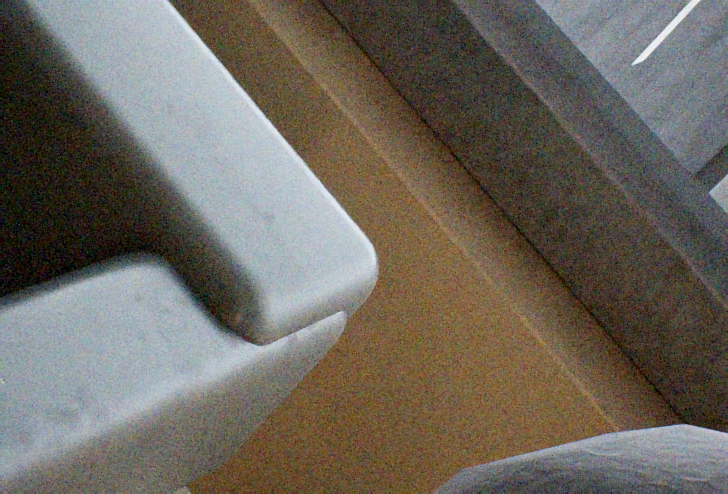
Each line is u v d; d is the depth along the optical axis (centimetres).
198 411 50.0
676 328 67.0
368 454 71.8
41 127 52.5
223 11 70.5
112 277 49.4
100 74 53.0
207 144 53.7
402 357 69.7
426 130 70.7
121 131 52.0
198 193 52.0
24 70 52.5
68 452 45.3
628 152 68.8
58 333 46.8
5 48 52.7
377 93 70.4
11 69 52.7
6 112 53.1
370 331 70.3
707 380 66.8
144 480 52.5
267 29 69.6
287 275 51.9
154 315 49.3
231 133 54.7
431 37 69.8
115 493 51.3
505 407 67.7
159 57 55.1
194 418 50.4
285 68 69.5
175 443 51.3
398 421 70.6
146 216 51.3
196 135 53.7
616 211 67.2
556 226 68.7
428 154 69.7
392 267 69.0
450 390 68.9
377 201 68.6
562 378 66.0
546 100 67.9
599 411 65.6
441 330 68.4
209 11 70.9
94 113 52.1
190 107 54.4
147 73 54.3
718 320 65.9
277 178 54.5
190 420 50.3
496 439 68.2
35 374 45.5
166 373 48.3
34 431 44.4
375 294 69.7
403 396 70.1
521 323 66.4
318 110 69.2
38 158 52.9
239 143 54.6
